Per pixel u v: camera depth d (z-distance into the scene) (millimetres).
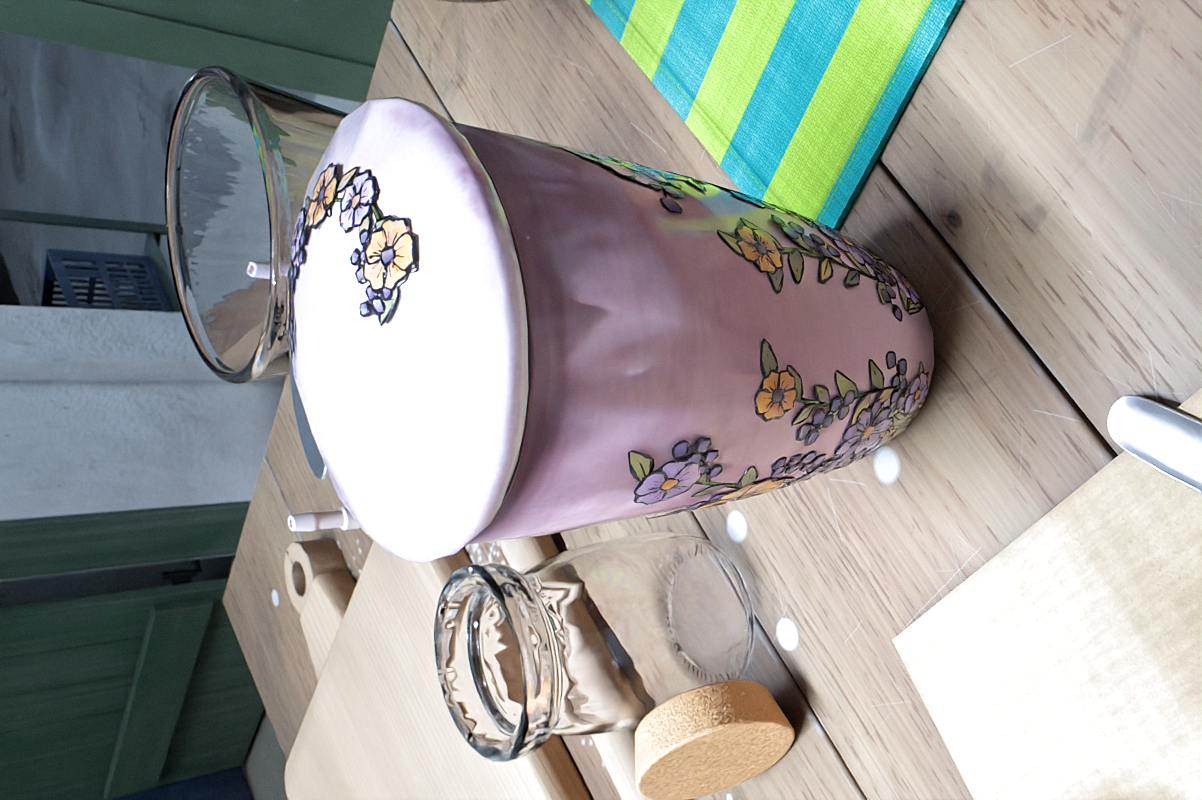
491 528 198
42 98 3624
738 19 322
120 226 2616
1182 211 242
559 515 207
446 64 437
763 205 243
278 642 632
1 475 2054
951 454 293
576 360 186
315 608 545
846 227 308
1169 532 248
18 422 2140
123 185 3183
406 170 178
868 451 280
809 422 242
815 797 344
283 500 603
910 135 289
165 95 2872
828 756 338
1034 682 278
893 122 290
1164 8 239
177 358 2394
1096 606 263
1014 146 268
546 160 197
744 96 324
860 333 250
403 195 177
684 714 315
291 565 560
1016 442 278
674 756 313
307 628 555
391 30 463
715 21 328
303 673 613
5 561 2058
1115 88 249
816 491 328
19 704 2329
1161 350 249
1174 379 248
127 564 2242
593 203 195
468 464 181
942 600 294
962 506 292
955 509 294
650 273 199
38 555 2092
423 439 181
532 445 186
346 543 554
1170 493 247
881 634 317
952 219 283
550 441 188
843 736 333
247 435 2429
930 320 292
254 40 1524
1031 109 264
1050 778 278
